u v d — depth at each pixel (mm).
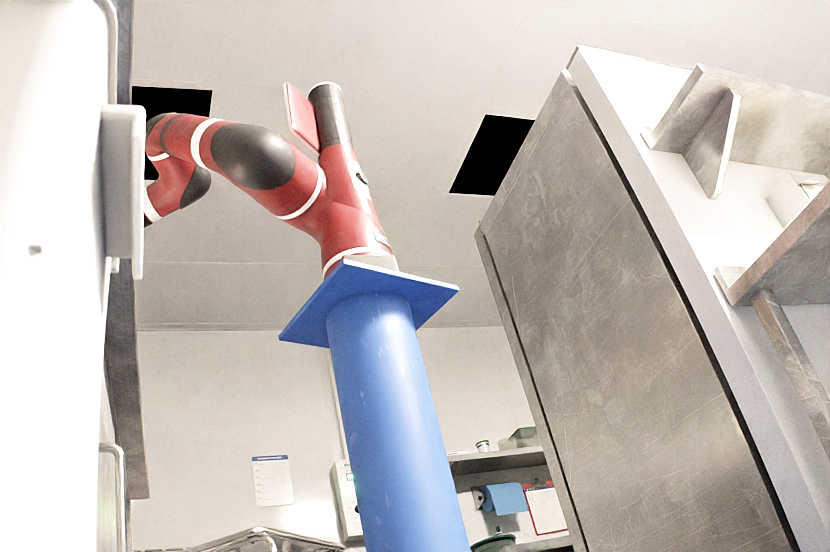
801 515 1182
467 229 3909
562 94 2007
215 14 2480
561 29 2895
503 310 2350
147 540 3288
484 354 4697
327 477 3823
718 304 1425
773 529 1243
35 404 264
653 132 1685
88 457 426
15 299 272
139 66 2577
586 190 1898
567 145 1986
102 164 473
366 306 1163
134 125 441
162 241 3431
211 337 4144
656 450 1599
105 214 513
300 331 1234
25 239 291
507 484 3950
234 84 2767
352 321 1153
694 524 1458
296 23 2601
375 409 1057
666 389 1575
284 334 1232
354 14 2627
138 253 526
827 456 1189
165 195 1616
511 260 2303
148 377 3849
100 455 902
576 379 1933
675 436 1538
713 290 1440
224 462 3688
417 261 4053
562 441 1990
